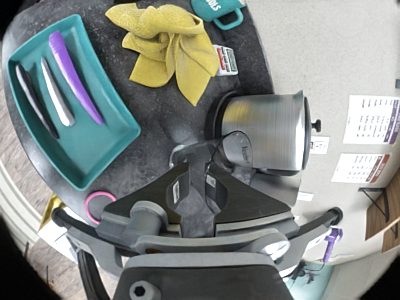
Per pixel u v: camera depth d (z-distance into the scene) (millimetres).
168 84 180
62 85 71
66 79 68
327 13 125
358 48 120
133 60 135
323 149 300
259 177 418
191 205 216
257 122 190
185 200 205
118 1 92
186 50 170
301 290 700
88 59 88
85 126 96
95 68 94
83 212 83
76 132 88
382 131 143
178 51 162
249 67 302
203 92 236
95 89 102
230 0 163
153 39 142
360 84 157
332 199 355
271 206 57
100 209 101
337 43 152
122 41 119
